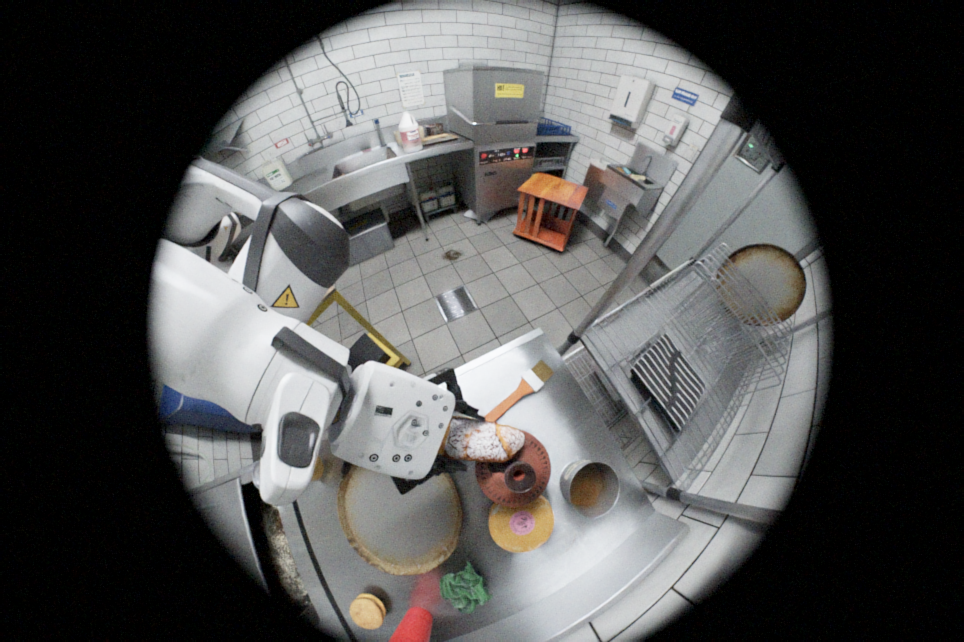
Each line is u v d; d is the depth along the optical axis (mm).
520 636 177
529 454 279
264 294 120
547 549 304
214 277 70
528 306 1649
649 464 533
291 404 87
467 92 1008
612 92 1050
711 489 271
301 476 70
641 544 262
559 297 1699
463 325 1560
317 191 1051
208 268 69
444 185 1975
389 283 1751
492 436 244
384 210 1732
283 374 92
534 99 1138
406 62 923
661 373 412
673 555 204
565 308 1648
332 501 328
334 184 1086
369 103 1083
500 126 1267
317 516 306
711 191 907
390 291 1709
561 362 499
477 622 223
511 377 481
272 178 1036
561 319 1599
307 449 81
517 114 1218
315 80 731
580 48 941
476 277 1782
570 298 1698
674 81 653
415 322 1567
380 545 294
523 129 1352
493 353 508
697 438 373
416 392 177
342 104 839
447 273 1803
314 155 1176
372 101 1081
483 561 294
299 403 92
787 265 295
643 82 769
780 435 216
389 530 312
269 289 122
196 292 57
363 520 316
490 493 258
